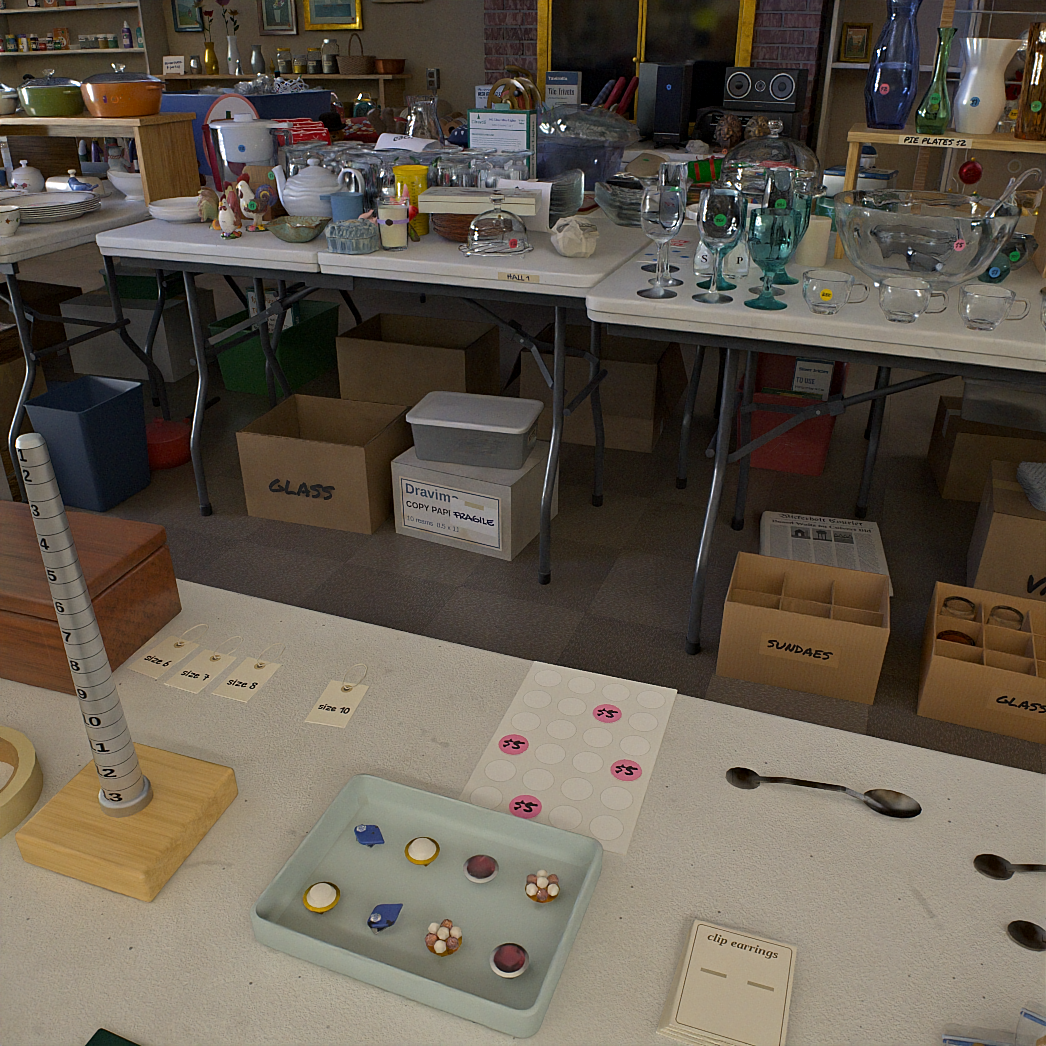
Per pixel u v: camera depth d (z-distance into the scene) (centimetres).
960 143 167.9
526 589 213.4
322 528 239.2
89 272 502.1
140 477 256.8
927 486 263.3
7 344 265.6
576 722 59.5
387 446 238.0
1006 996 42.1
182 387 334.8
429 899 46.9
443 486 223.6
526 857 49.4
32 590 59.3
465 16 471.7
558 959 42.0
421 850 48.4
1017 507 193.5
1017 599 184.9
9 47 561.9
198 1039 40.3
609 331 163.5
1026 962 43.7
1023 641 178.6
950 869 48.9
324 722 59.5
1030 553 192.4
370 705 61.1
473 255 186.1
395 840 50.4
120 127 258.4
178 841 48.3
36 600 58.3
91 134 262.8
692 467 273.9
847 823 51.9
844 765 56.1
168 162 245.3
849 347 145.7
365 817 51.9
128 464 250.9
